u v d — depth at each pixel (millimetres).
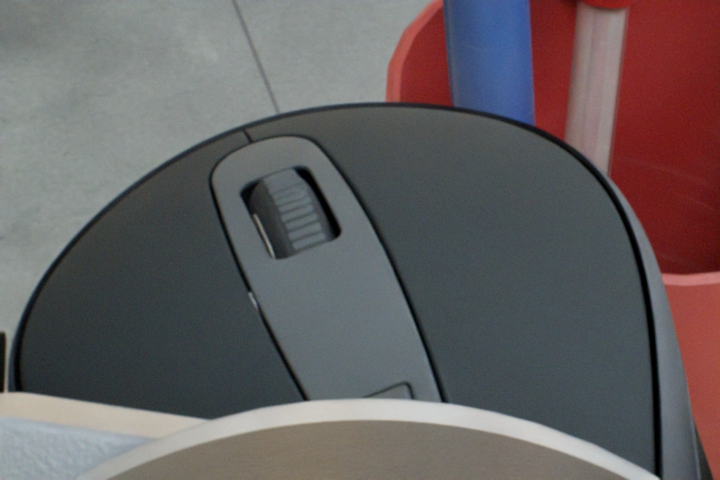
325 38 1878
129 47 1835
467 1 246
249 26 1878
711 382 279
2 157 1708
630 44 327
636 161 343
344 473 85
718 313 269
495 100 258
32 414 103
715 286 265
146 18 1869
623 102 335
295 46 1864
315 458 88
